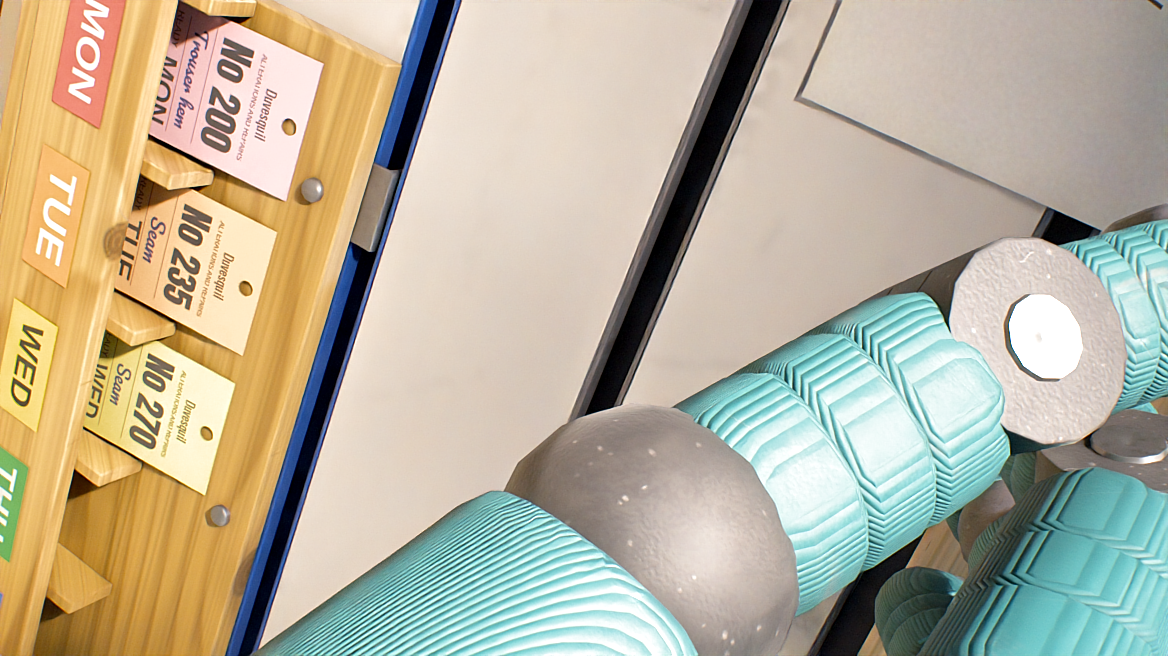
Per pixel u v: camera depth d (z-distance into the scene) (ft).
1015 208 1.046
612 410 0.288
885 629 0.542
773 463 0.276
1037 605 0.298
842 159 1.108
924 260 1.090
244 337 1.437
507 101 1.259
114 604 1.645
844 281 1.128
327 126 1.324
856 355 0.294
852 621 1.242
